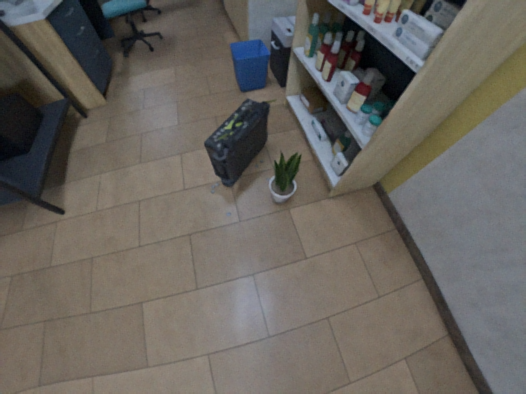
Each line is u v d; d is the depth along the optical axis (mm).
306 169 1248
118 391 714
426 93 510
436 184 779
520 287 525
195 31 2183
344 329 843
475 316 684
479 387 684
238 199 1152
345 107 859
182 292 921
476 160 602
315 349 809
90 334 815
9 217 1087
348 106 832
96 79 1467
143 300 899
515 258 530
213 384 746
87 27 1402
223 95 1591
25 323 814
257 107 994
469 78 490
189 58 1882
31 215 1097
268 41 1663
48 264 961
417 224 923
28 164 1011
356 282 938
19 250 989
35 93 1269
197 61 1850
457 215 712
